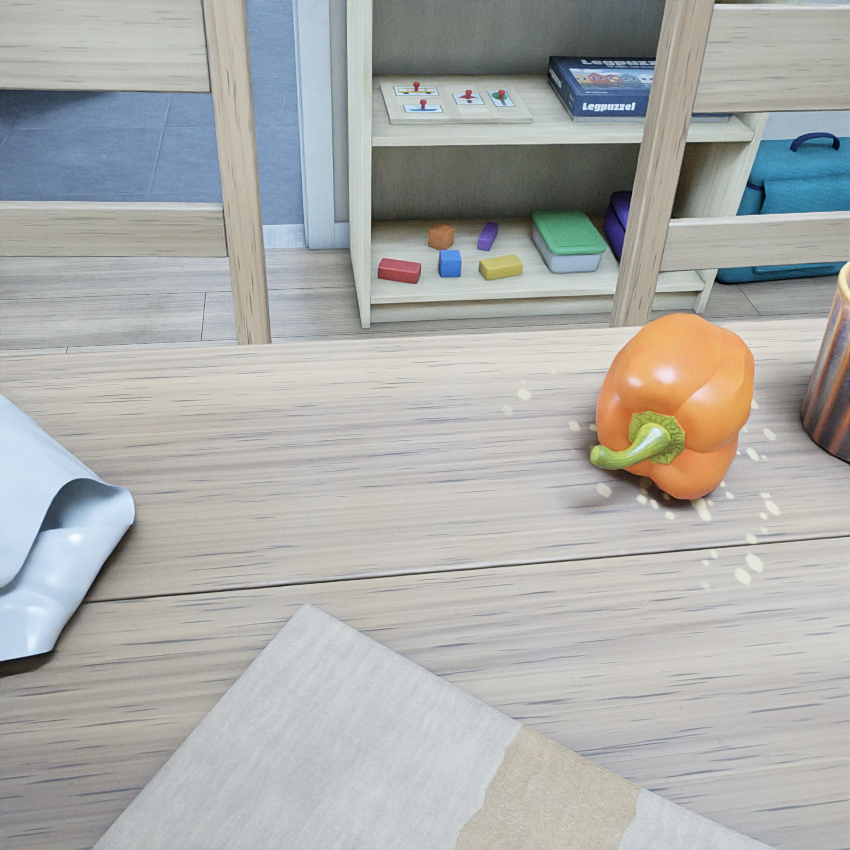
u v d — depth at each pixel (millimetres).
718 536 391
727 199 1735
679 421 375
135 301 1831
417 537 381
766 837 287
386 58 1748
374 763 296
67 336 1722
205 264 1962
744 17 669
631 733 313
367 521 387
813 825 291
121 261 1954
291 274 1946
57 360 467
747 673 336
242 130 704
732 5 667
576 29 1765
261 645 335
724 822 290
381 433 434
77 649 329
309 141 1854
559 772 295
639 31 1787
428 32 1725
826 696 329
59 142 2434
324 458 418
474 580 364
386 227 1976
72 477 357
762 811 293
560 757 299
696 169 1860
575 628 348
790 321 534
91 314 1786
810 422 444
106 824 279
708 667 337
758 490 415
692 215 1892
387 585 360
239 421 436
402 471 414
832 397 420
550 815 284
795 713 323
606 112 1605
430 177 1944
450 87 1695
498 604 355
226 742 299
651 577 370
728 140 1621
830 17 682
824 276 2058
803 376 490
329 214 1981
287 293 1884
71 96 2704
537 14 1733
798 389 480
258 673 320
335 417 442
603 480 416
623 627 349
